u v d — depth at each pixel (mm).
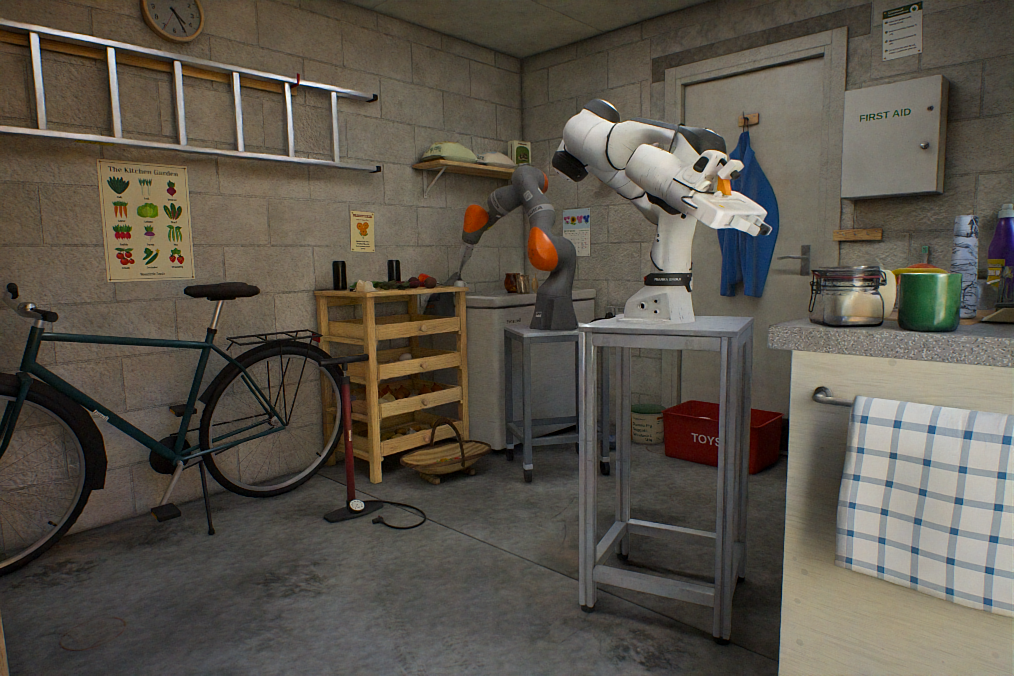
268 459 3037
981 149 2538
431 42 3581
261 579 2076
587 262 3933
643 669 1581
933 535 884
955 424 864
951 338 909
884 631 1010
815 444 1055
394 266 3203
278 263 3005
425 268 3666
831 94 2882
